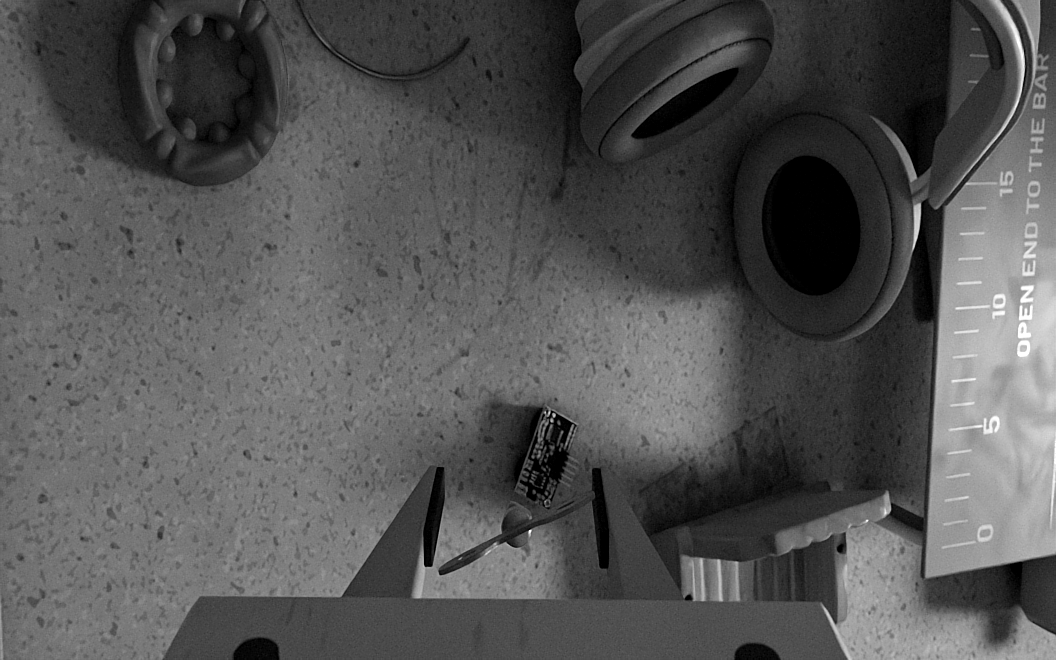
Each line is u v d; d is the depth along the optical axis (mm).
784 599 585
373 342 489
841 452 598
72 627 453
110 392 448
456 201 496
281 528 483
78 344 441
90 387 445
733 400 567
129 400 452
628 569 198
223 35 436
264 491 478
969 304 540
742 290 561
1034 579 633
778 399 578
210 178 438
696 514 566
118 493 454
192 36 444
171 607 468
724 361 562
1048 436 572
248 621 148
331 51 465
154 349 453
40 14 422
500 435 518
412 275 492
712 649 141
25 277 431
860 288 492
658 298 543
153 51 422
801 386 583
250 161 441
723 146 547
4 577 441
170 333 455
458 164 494
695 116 502
